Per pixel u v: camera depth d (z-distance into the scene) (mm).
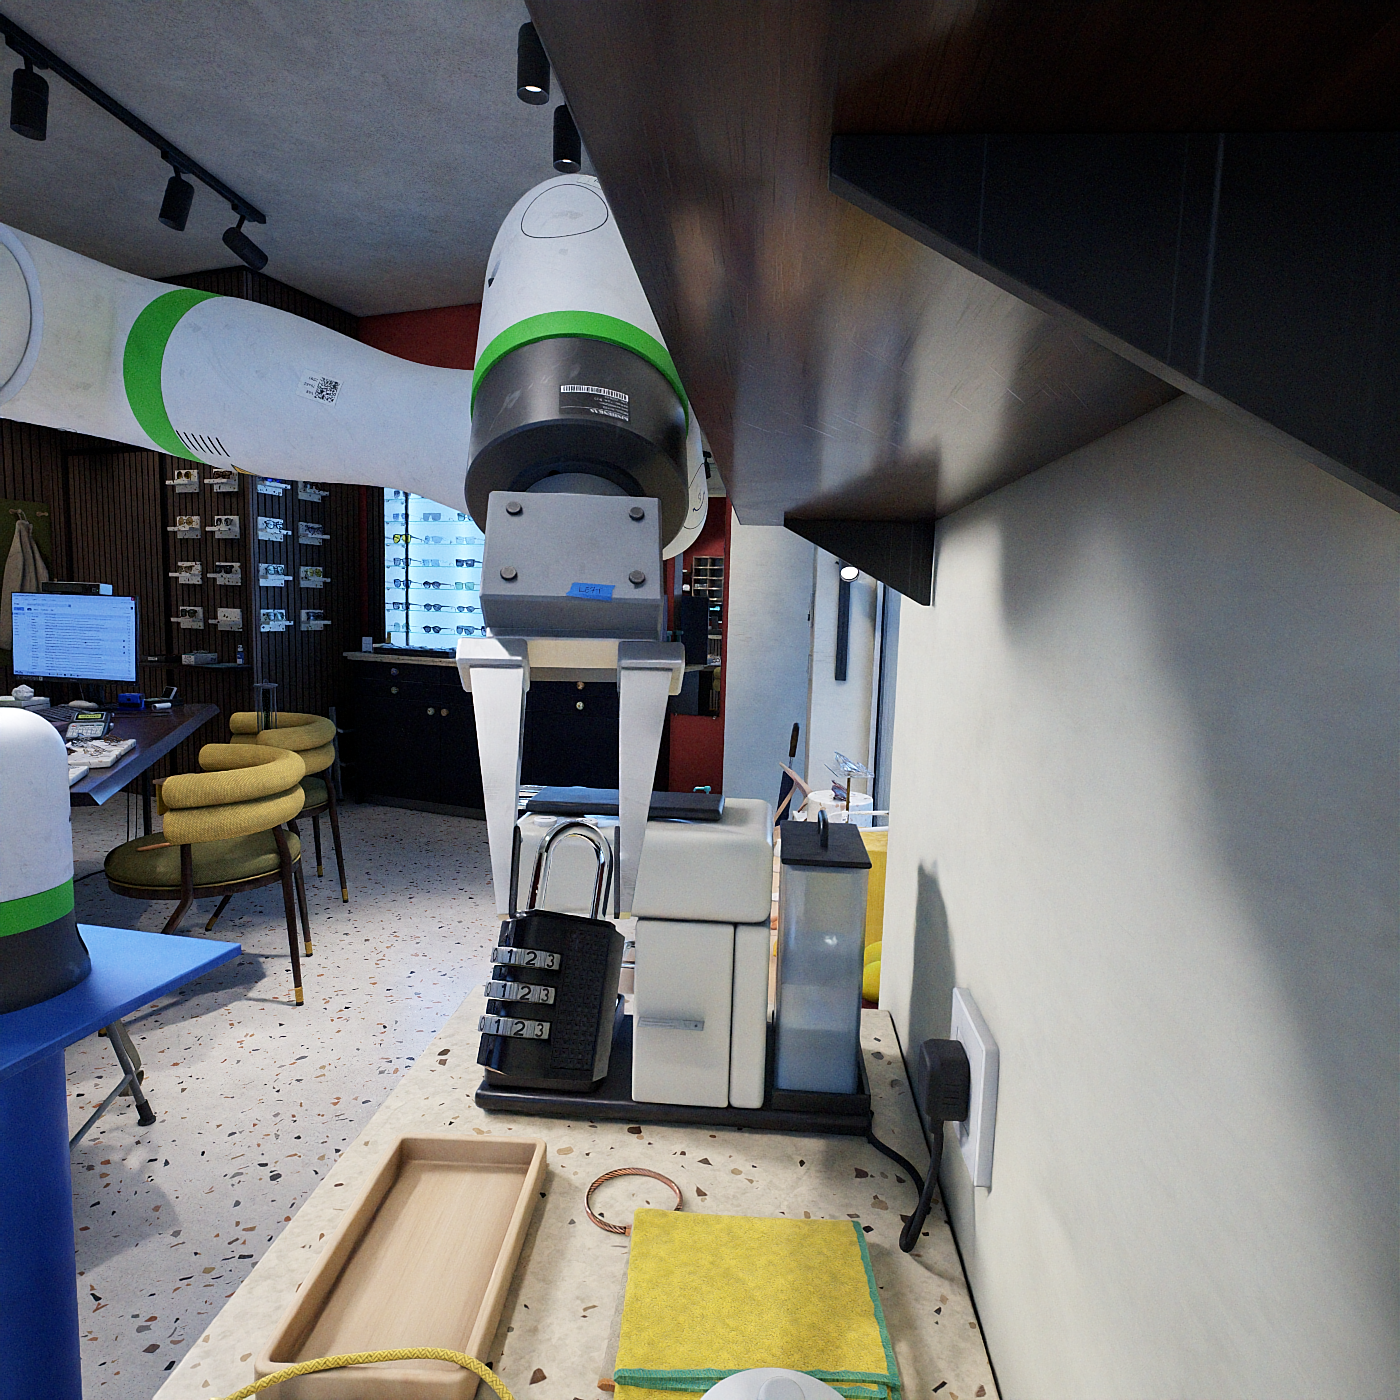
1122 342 138
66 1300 847
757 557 4224
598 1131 675
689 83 125
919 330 233
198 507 4995
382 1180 588
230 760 2970
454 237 4253
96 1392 1409
